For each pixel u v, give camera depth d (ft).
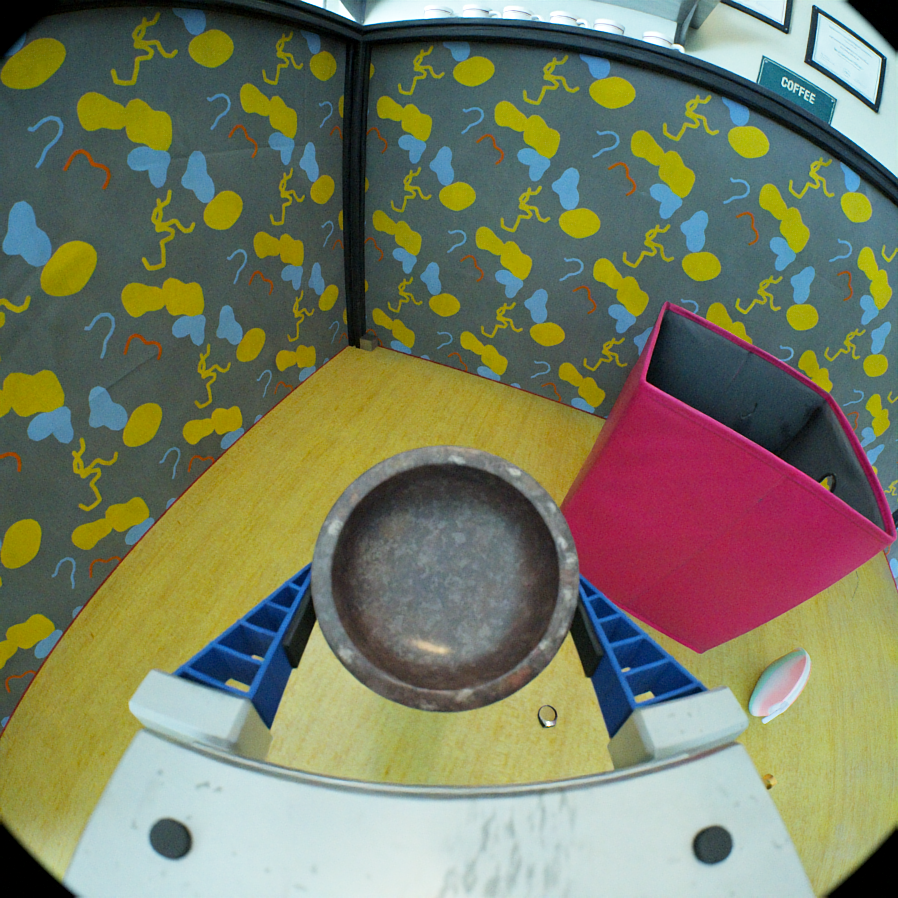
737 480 0.696
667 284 1.463
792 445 1.173
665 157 1.093
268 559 1.228
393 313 2.187
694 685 0.191
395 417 1.900
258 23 0.652
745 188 1.013
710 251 1.269
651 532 0.947
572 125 1.154
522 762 0.828
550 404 2.156
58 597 0.763
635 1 1.451
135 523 1.115
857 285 0.961
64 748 0.490
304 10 0.706
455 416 1.963
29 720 0.479
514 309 1.882
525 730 0.905
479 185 1.490
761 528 0.708
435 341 2.219
